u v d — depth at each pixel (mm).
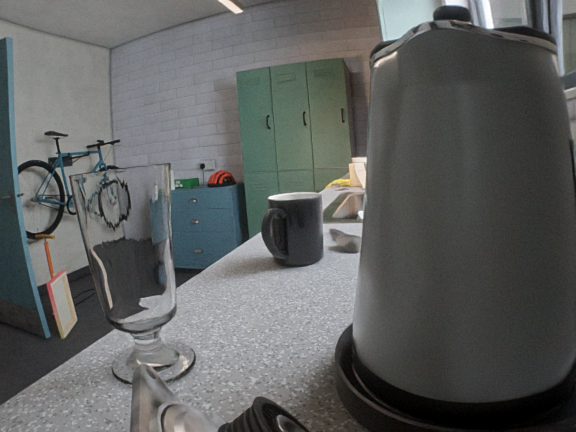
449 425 151
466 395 144
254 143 2901
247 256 569
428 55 138
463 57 130
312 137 2755
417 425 148
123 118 3797
